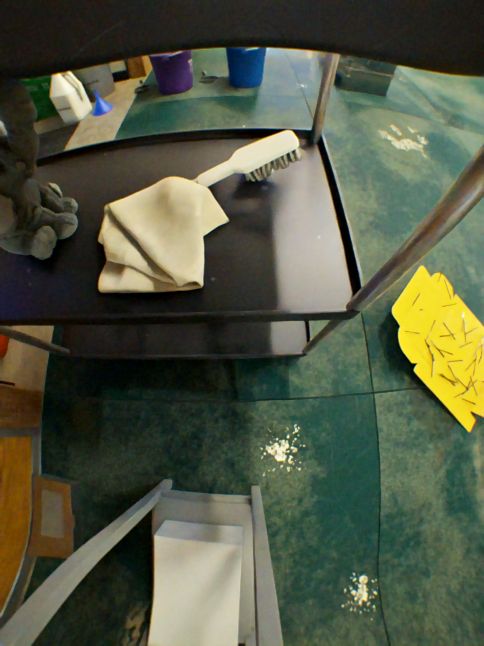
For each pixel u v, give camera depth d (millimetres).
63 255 425
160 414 797
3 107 214
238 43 71
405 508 675
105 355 689
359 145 1257
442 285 887
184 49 72
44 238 376
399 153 1252
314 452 757
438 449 741
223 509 576
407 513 668
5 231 326
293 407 806
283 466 743
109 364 851
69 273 412
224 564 445
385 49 67
